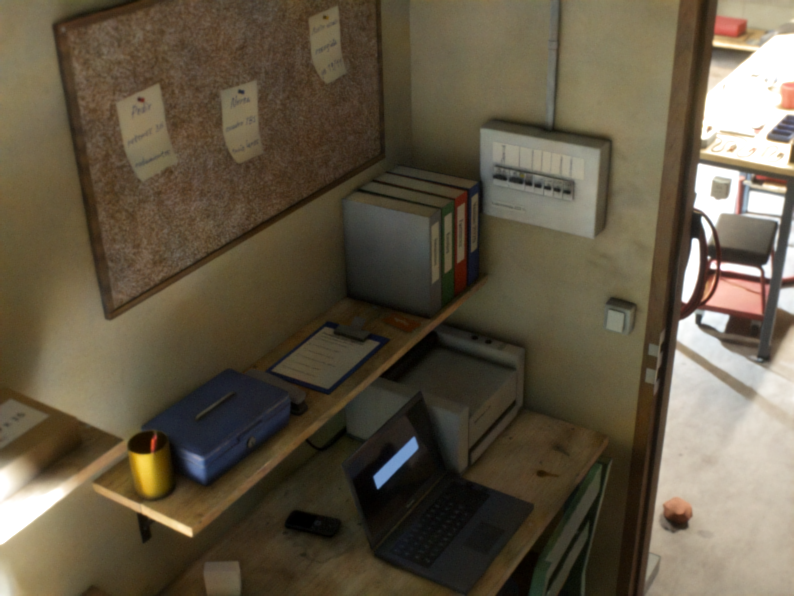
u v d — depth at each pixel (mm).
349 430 2601
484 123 2464
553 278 2548
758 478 3592
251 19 1949
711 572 3201
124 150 1756
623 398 2589
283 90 2086
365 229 2378
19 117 1571
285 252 2258
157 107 1796
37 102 1593
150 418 2011
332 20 2165
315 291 2398
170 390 2042
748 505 3470
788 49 5210
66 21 1585
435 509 2344
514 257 2585
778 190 5358
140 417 1985
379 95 2392
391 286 2413
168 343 2002
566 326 2589
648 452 2642
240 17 1921
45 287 1702
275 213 2167
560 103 2331
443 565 2187
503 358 2612
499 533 2268
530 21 2284
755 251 4222
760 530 3360
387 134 2495
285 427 2042
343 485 2457
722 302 4485
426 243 2305
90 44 1635
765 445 3754
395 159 2556
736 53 8178
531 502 2385
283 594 2150
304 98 2153
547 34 2275
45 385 1755
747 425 3864
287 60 2073
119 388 1915
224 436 1887
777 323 4507
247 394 2000
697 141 2269
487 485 2443
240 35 1934
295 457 2504
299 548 2271
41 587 1865
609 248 2425
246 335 2212
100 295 1808
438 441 2444
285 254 2260
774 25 7981
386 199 2366
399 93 2495
